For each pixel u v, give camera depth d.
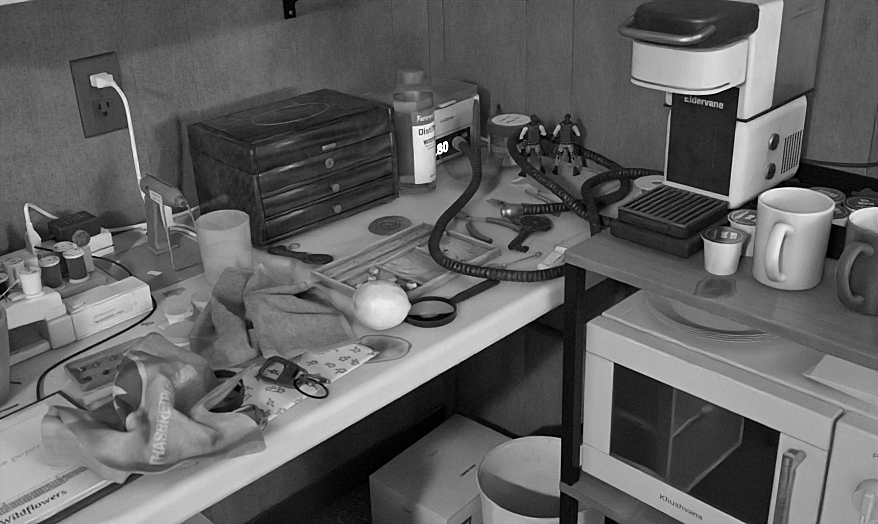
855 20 1.248
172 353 1.015
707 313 1.226
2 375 1.024
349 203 1.453
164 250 1.377
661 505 1.255
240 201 1.370
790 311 1.030
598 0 1.521
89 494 0.886
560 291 1.255
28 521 0.855
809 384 1.088
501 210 1.413
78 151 1.392
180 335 1.133
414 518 1.819
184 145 1.514
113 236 1.449
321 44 1.648
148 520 0.880
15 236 1.362
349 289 1.229
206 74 1.506
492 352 1.997
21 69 1.302
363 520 1.942
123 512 0.871
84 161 1.403
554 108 1.659
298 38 1.611
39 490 0.892
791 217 1.030
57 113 1.355
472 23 1.731
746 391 1.097
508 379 1.988
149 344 1.010
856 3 1.240
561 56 1.611
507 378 1.990
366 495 2.012
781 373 1.111
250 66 1.559
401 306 1.127
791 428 1.070
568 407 1.285
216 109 1.537
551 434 1.948
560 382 1.878
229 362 1.077
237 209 1.384
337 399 1.024
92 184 1.422
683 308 1.241
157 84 1.451
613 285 1.696
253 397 1.029
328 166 1.403
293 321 1.122
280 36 1.584
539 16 1.616
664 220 1.152
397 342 1.123
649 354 1.183
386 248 1.352
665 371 1.174
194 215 1.509
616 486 1.304
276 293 1.198
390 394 1.071
